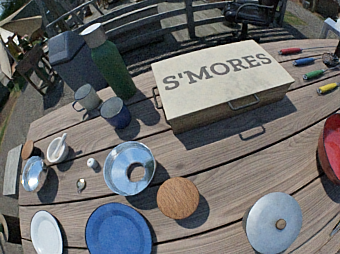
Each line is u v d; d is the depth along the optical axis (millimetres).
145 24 1835
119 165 407
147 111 521
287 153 357
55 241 328
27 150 462
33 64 1647
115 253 305
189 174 393
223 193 347
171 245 303
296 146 359
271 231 201
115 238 327
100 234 336
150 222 342
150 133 475
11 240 609
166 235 319
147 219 347
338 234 309
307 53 540
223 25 2144
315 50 545
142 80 609
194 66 452
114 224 348
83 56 1371
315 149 337
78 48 1281
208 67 439
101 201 389
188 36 2093
